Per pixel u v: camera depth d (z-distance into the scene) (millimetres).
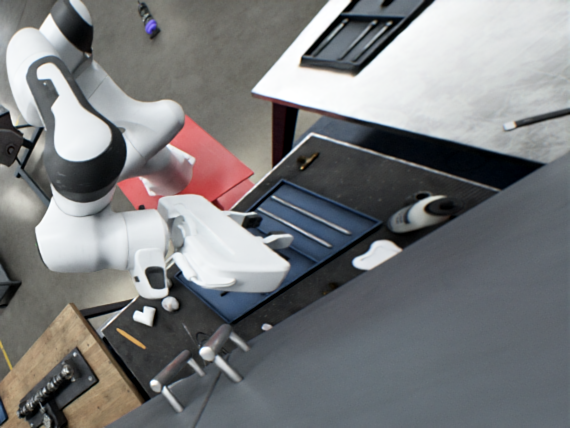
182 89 1585
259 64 1298
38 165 2680
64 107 282
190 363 349
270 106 1259
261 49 1295
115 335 953
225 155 760
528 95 399
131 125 585
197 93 1518
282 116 732
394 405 87
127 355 912
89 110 271
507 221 159
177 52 1618
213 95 1452
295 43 607
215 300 708
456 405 72
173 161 724
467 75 439
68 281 2274
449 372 84
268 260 234
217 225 298
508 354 76
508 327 85
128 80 1885
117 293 1883
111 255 309
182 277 777
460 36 445
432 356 96
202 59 1504
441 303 124
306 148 586
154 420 292
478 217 200
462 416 68
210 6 1483
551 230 119
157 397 424
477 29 434
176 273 794
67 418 1123
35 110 379
